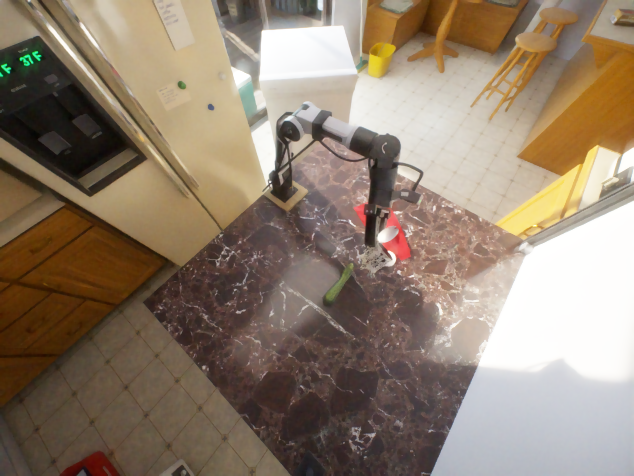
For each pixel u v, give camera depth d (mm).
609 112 1658
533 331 588
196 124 1109
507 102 2601
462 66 2946
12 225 904
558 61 2950
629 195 579
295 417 644
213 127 1190
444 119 2493
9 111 649
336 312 770
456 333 733
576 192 943
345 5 2476
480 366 680
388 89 2759
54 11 620
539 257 766
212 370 700
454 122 2468
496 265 832
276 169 779
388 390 668
